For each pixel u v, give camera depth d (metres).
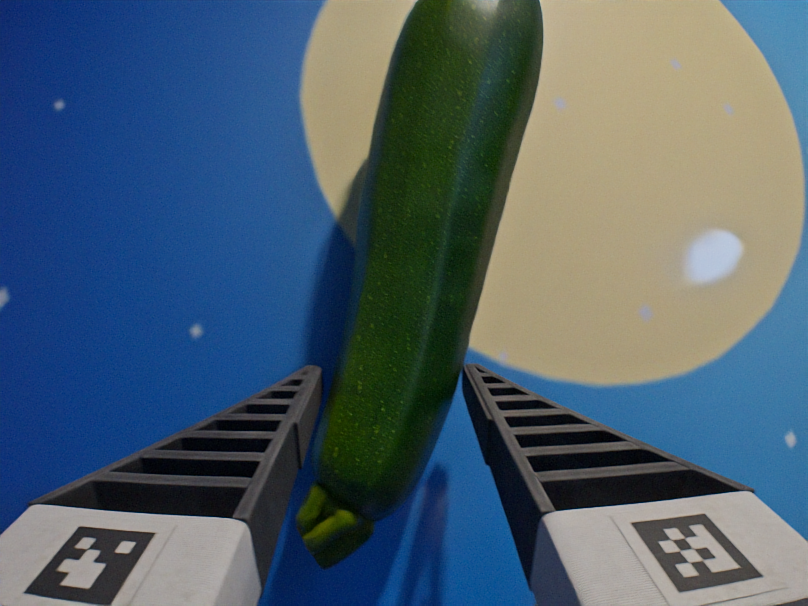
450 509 0.143
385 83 0.132
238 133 0.158
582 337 0.159
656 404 0.158
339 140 0.162
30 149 0.147
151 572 0.052
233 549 0.058
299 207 0.155
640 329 0.163
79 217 0.145
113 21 0.160
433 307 0.114
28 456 0.128
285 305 0.149
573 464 0.084
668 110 0.184
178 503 0.072
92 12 0.160
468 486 0.145
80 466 0.130
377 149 0.125
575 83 0.180
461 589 0.138
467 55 0.116
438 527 0.141
